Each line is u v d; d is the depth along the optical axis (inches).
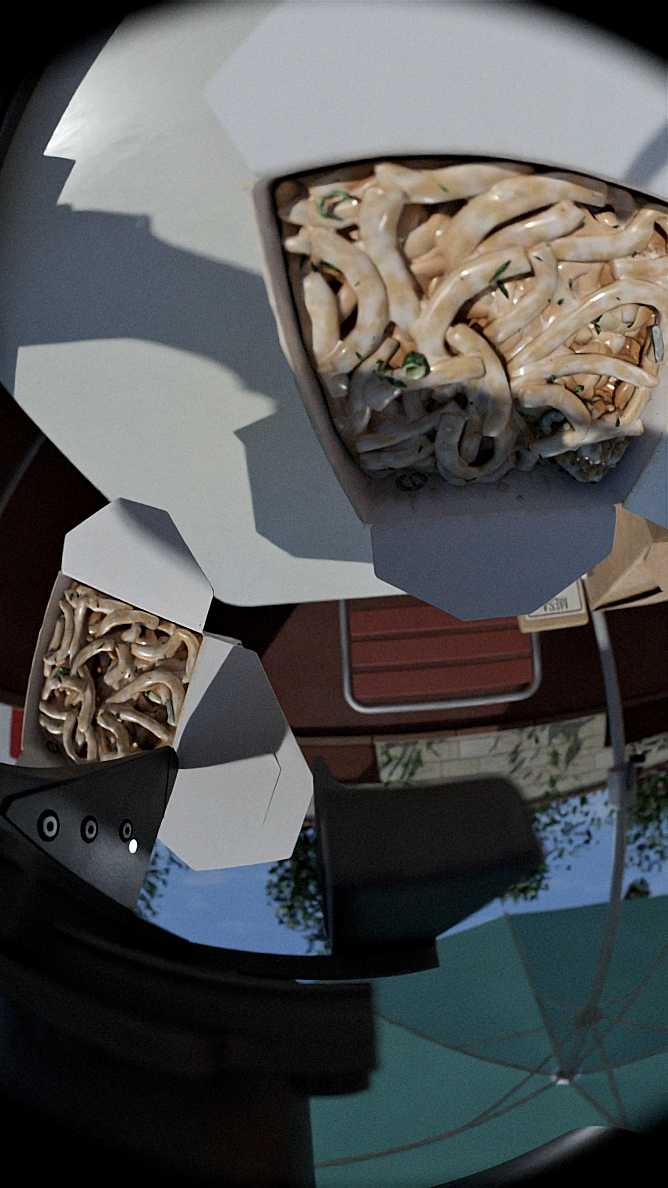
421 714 51.95
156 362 6.14
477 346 2.42
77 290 3.94
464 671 31.86
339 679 55.38
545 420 3.28
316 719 53.35
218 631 60.61
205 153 2.21
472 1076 13.37
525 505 4.24
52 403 6.31
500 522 4.34
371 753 52.48
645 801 185.58
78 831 2.46
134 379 6.41
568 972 30.59
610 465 3.56
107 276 3.93
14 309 3.59
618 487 3.88
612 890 23.15
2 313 3.50
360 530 12.87
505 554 4.60
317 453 9.32
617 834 25.88
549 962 35.41
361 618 34.06
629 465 3.50
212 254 4.15
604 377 2.78
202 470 9.59
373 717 52.60
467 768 134.51
